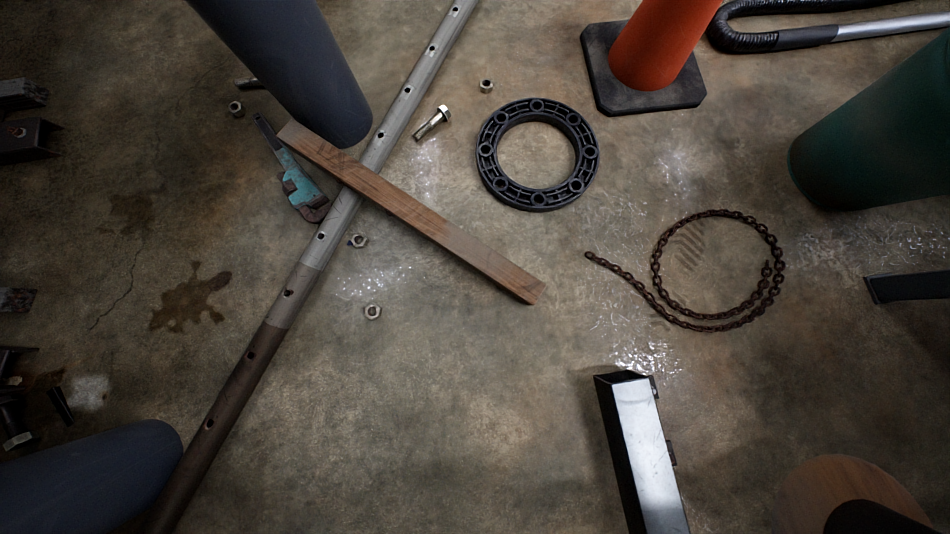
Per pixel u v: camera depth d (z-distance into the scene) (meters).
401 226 0.629
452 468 0.532
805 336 0.580
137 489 0.463
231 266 0.611
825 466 0.521
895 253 0.615
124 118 0.685
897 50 0.724
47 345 0.578
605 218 0.632
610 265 0.608
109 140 0.673
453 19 0.690
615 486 0.526
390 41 0.731
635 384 0.491
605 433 0.544
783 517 0.506
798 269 0.609
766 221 0.631
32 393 0.559
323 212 0.614
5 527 0.336
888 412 0.551
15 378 0.564
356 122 0.625
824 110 0.689
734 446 0.539
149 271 0.609
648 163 0.660
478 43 0.730
